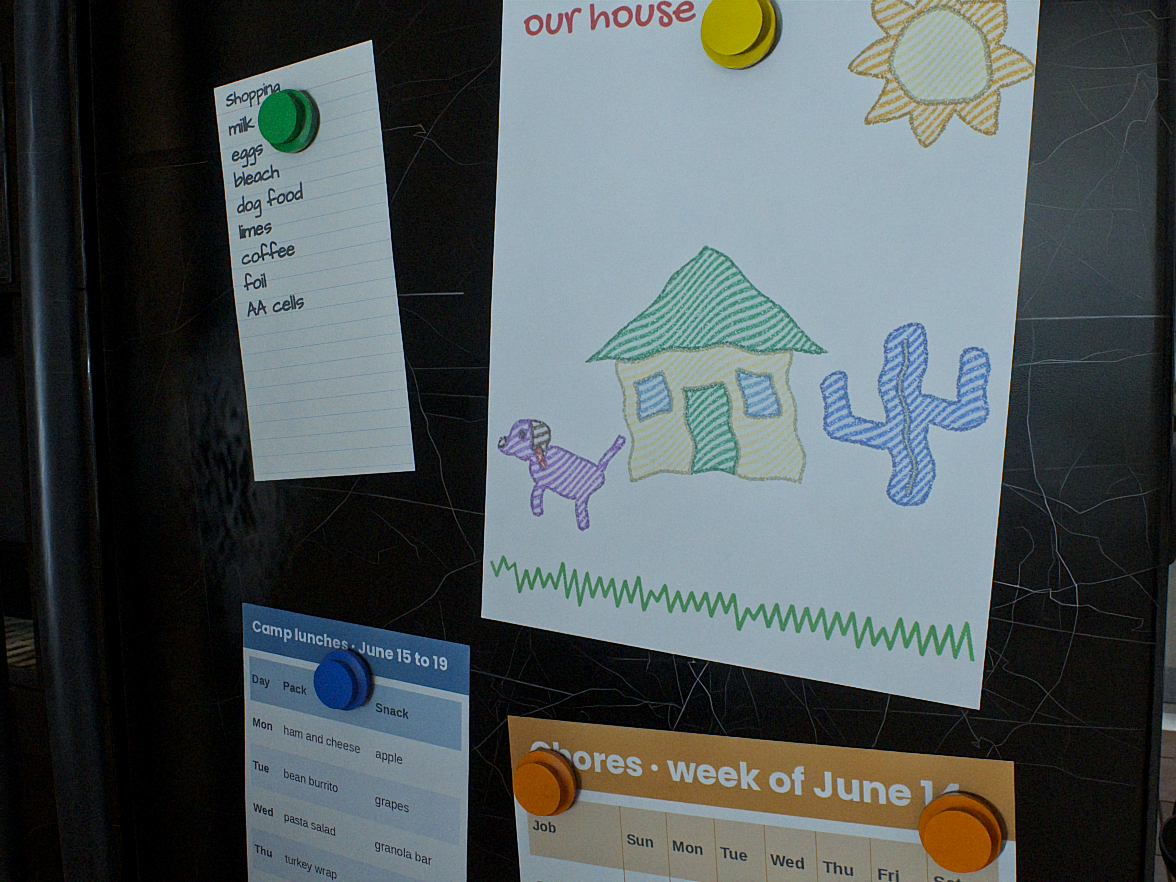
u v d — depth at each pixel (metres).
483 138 0.452
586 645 0.451
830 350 0.393
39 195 0.490
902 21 0.372
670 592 0.430
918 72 0.371
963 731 0.384
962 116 0.366
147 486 0.561
